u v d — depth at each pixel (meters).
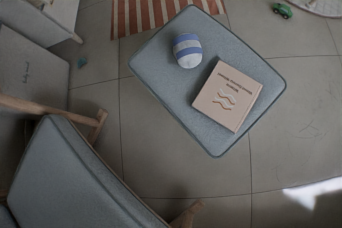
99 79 0.940
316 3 0.667
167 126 0.815
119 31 0.948
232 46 0.453
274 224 0.632
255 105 0.421
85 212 0.370
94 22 1.016
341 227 0.517
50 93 0.844
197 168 0.758
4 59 0.557
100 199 0.365
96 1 1.045
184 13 0.501
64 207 0.387
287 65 0.709
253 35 0.766
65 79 0.970
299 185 0.630
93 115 0.921
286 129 0.681
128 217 0.350
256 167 0.695
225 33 0.462
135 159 0.832
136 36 0.919
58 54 1.062
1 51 0.537
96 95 0.932
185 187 0.759
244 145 0.721
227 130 0.431
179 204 0.755
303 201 0.611
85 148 0.443
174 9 0.882
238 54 0.446
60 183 0.398
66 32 0.825
